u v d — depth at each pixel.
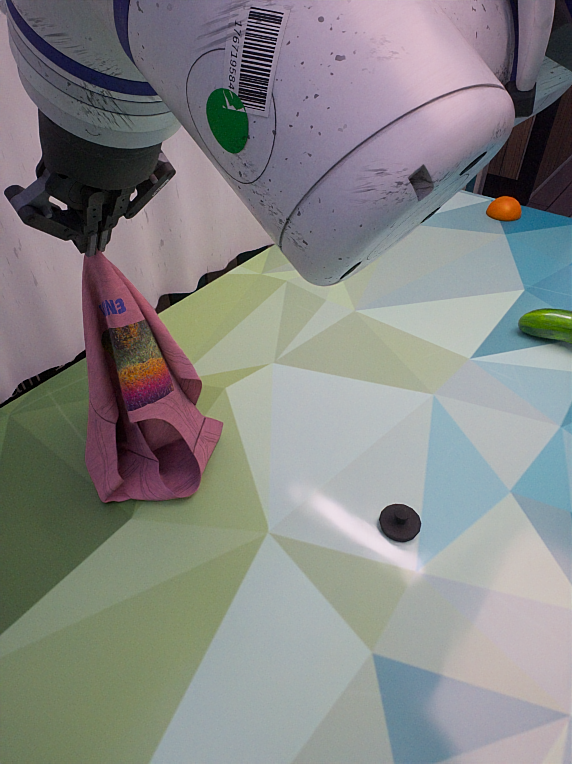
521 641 0.465
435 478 0.599
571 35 0.210
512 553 0.529
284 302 0.873
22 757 0.403
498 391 0.708
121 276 0.486
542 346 0.780
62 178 0.335
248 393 0.707
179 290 0.892
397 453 0.627
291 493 0.585
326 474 0.604
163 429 0.577
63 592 0.501
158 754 0.404
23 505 0.575
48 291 0.689
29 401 0.698
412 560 0.523
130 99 0.256
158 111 0.270
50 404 0.693
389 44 0.156
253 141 0.174
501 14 0.203
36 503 0.577
